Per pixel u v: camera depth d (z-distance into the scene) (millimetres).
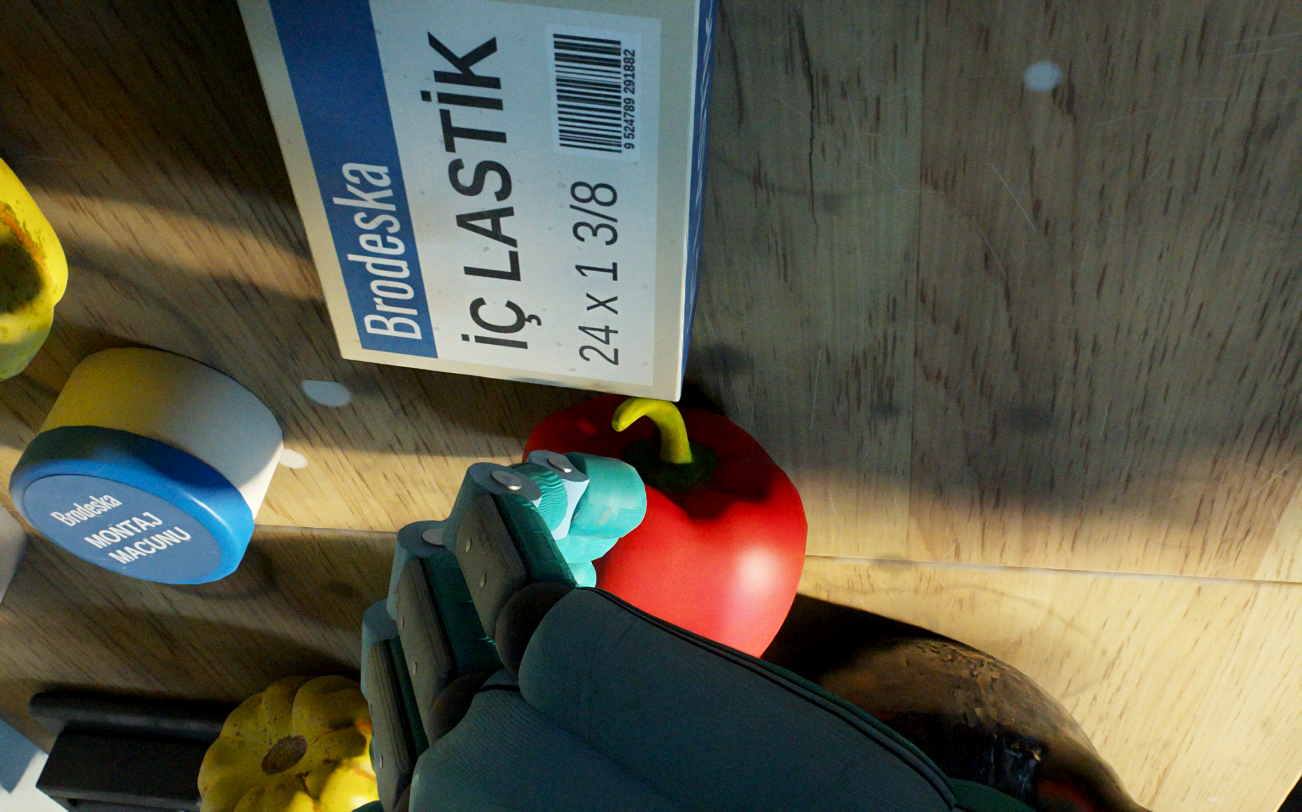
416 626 206
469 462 408
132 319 372
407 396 383
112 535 386
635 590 305
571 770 171
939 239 300
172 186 324
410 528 230
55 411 377
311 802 504
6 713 670
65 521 383
